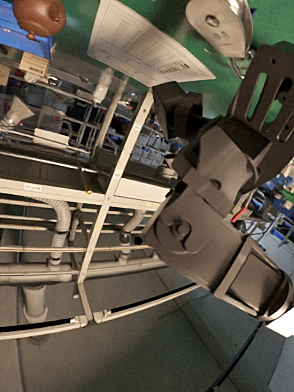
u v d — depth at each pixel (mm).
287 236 4245
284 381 1468
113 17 159
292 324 84
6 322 1217
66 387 1122
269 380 1756
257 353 2271
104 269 1014
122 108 6510
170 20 137
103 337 1831
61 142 859
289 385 1305
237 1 74
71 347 1539
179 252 82
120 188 719
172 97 125
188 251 79
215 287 83
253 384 1474
